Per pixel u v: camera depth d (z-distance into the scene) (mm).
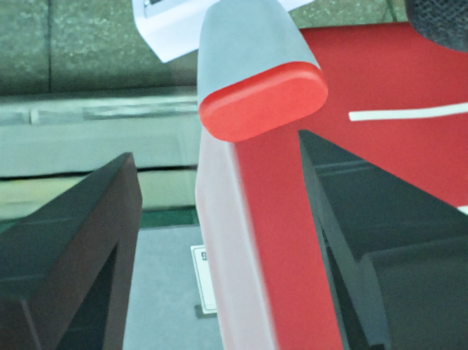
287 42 241
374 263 105
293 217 299
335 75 336
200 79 247
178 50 272
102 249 153
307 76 236
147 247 1577
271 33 244
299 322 279
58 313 132
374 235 126
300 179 308
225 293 369
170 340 1487
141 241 1582
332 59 340
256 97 239
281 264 290
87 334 152
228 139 251
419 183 314
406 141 324
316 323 279
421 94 337
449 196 312
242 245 327
